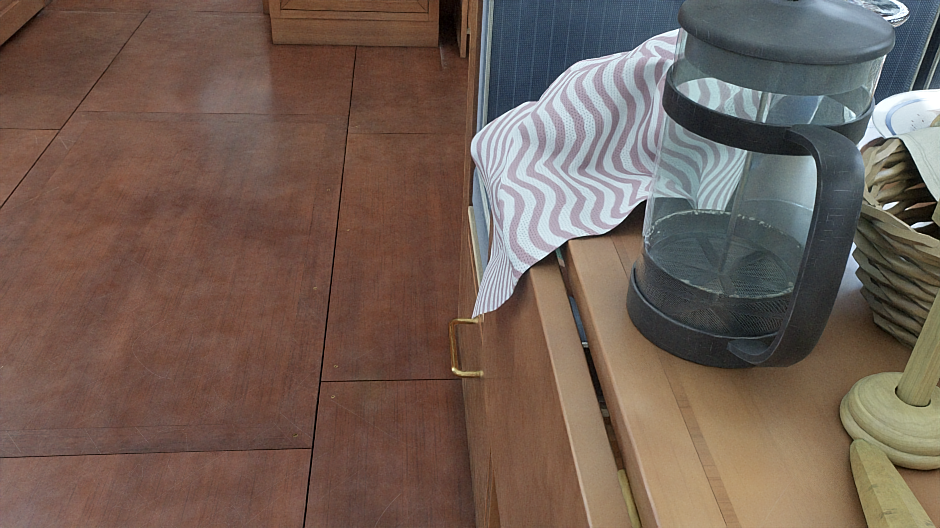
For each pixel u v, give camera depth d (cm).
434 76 272.0
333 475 132.6
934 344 38.9
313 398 146.6
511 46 113.1
